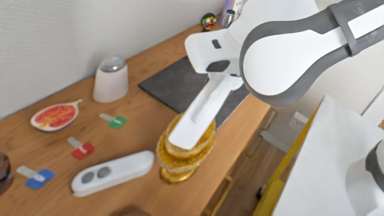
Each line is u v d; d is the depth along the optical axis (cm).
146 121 47.8
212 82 33.1
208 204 58.3
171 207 38.9
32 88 41.9
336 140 65.5
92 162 39.2
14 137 37.6
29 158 36.4
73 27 42.9
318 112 71.1
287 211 46.4
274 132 130.2
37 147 37.8
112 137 43.2
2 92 37.9
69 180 36.4
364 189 51.5
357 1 23.2
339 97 110.2
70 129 41.5
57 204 33.9
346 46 22.6
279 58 22.4
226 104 57.8
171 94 53.8
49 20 38.7
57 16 39.5
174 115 51.2
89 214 34.4
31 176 34.9
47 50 40.9
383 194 48.7
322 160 58.7
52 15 38.8
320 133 65.1
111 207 36.0
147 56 60.2
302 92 23.3
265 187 102.7
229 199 103.1
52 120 39.5
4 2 32.5
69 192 35.4
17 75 38.6
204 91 30.7
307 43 22.9
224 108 56.7
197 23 81.2
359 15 22.8
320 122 68.3
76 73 48.3
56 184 35.4
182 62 62.3
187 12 72.6
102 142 41.9
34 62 39.9
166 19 65.3
